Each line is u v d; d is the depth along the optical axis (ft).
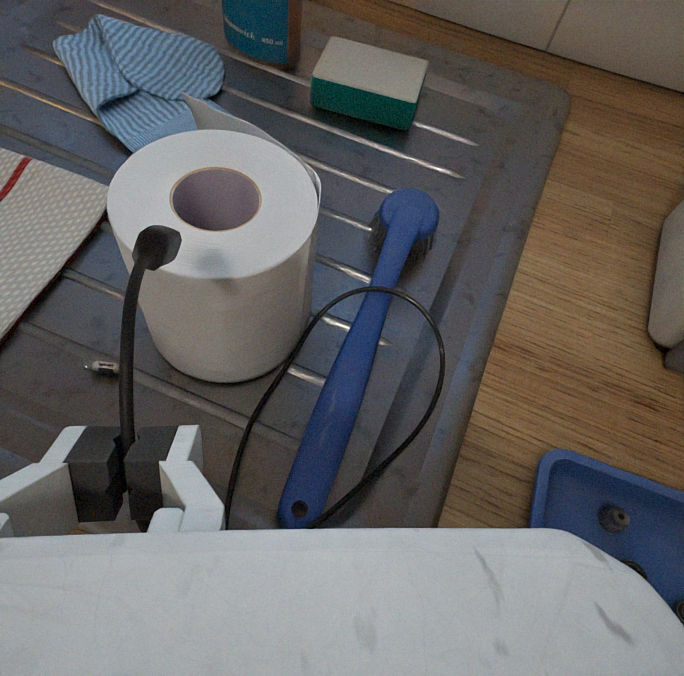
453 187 1.462
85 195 1.255
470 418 1.095
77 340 1.105
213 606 0.271
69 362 1.079
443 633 0.264
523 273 1.312
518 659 0.256
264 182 0.902
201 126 1.092
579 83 1.743
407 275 1.288
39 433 0.980
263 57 1.607
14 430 0.978
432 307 1.243
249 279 0.810
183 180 0.892
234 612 0.269
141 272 0.493
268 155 0.937
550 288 1.296
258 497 0.981
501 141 1.576
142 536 0.313
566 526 0.995
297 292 0.945
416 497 0.989
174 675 0.242
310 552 0.303
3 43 1.554
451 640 0.261
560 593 0.288
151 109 1.463
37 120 1.417
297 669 0.246
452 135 1.563
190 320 0.889
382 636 0.261
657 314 1.207
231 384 1.091
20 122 1.406
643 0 1.614
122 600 0.273
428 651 0.256
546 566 0.303
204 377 1.064
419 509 0.975
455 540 0.318
